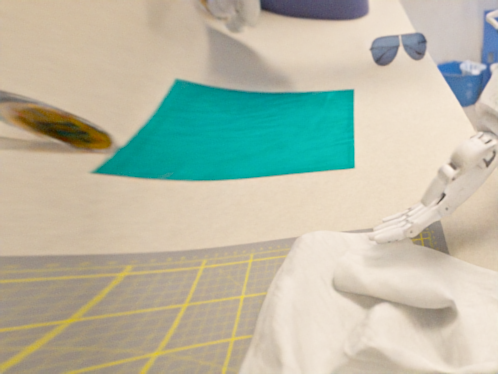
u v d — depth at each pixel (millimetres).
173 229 380
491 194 454
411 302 305
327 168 469
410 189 451
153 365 282
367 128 547
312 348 287
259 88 618
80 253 353
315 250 345
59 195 398
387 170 476
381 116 575
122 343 294
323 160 481
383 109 592
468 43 2416
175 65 615
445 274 347
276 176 454
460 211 429
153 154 460
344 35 835
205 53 664
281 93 612
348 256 352
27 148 436
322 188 442
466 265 368
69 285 328
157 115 516
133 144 467
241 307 318
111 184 417
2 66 517
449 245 389
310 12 859
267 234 384
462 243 392
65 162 431
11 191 396
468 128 564
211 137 502
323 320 310
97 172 425
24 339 300
